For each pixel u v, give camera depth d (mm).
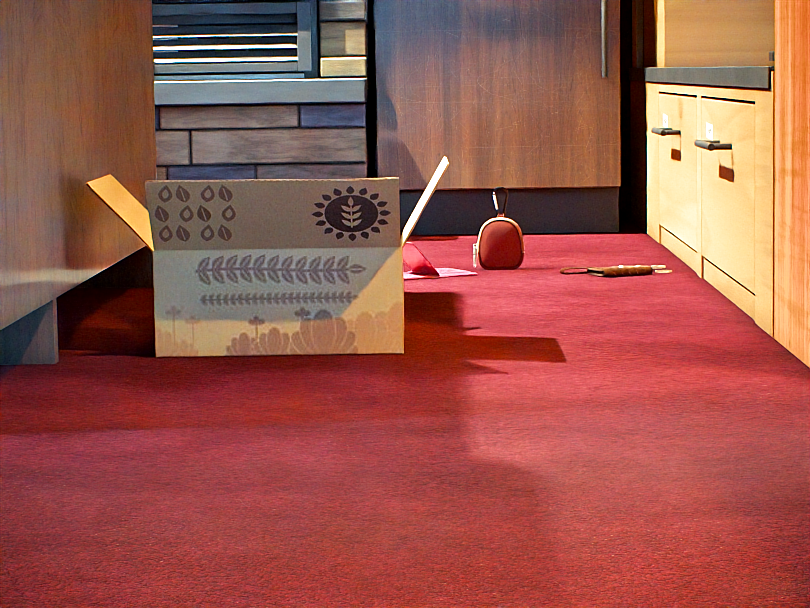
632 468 1854
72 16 2732
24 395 2334
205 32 4393
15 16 2371
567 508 1690
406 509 1697
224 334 2628
